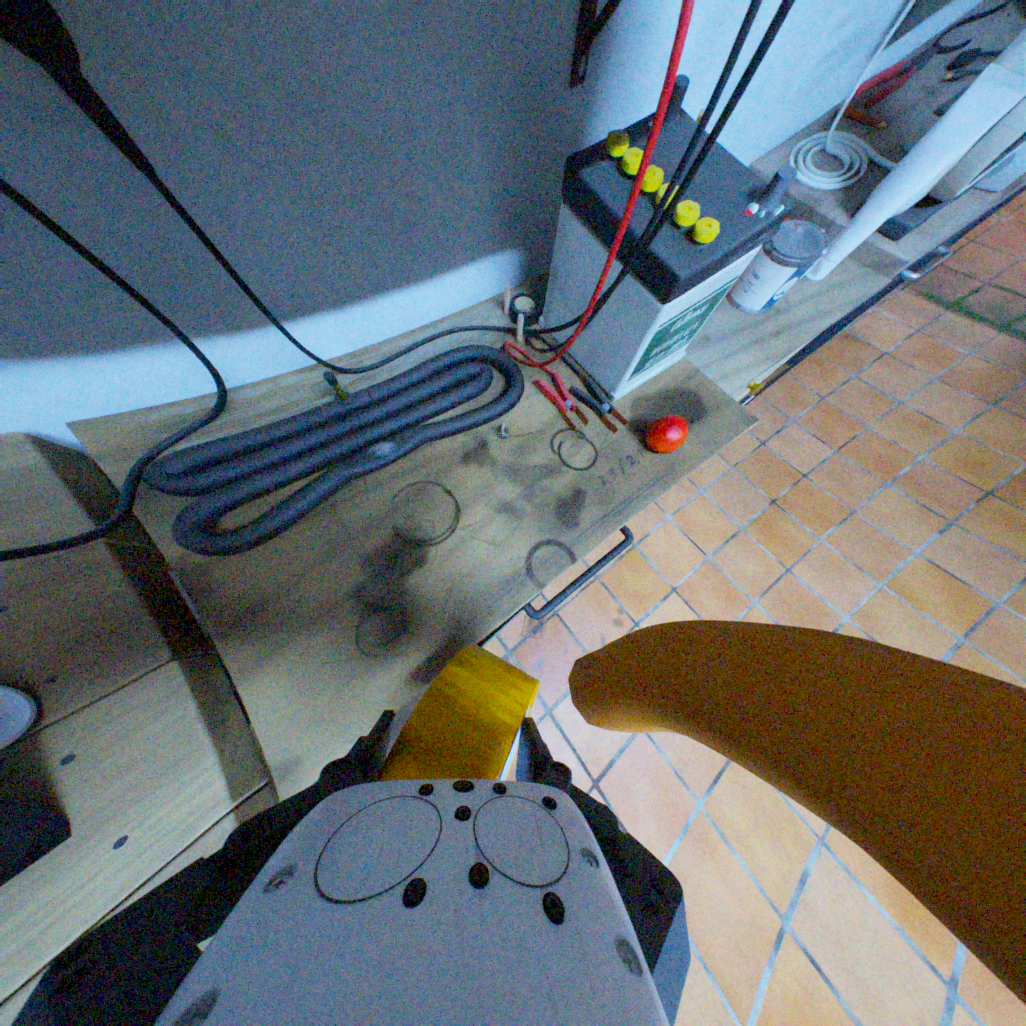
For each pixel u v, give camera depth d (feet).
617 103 1.571
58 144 0.923
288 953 0.221
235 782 0.938
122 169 0.966
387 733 0.508
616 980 0.230
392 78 1.094
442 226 1.402
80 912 0.851
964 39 2.938
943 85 2.779
